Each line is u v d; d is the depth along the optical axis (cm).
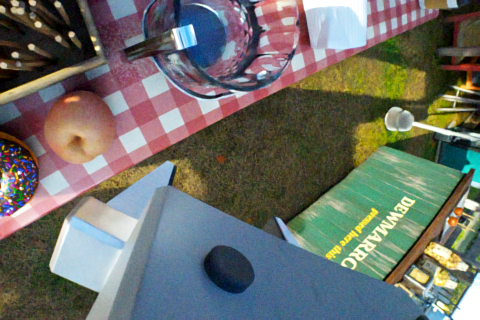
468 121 398.0
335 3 30.8
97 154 23.9
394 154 213.7
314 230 174.5
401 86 224.2
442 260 126.7
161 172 9.4
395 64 211.1
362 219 167.2
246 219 170.6
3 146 20.5
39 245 105.9
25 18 13.2
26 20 14.6
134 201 6.7
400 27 53.8
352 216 172.9
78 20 23.3
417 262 133.4
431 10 59.9
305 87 160.9
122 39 27.0
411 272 124.8
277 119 156.8
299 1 37.2
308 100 165.7
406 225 148.3
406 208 159.6
